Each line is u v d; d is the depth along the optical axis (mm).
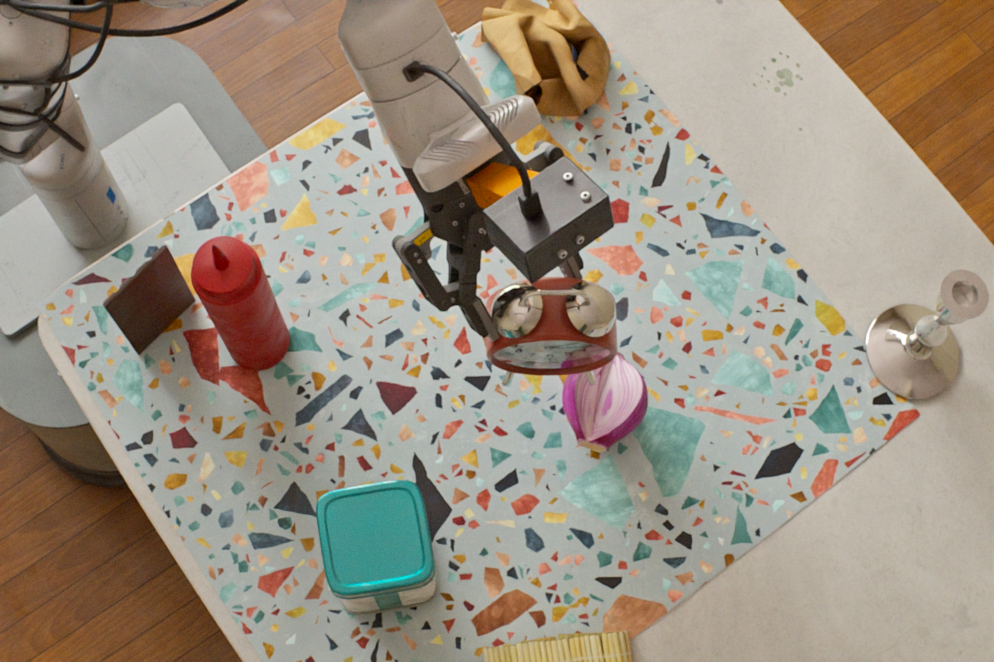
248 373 1151
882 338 1169
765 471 1133
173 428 1132
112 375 1146
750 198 1220
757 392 1157
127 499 1854
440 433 1138
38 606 1797
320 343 1162
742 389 1158
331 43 2112
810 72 1268
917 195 1227
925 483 1133
